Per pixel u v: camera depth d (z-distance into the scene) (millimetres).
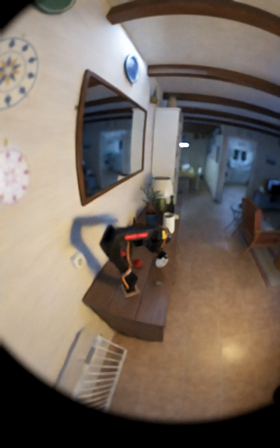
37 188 292
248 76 944
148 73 1024
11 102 108
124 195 1064
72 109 386
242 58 706
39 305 181
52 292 277
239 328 810
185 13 285
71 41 191
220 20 348
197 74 1008
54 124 320
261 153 3715
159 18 370
